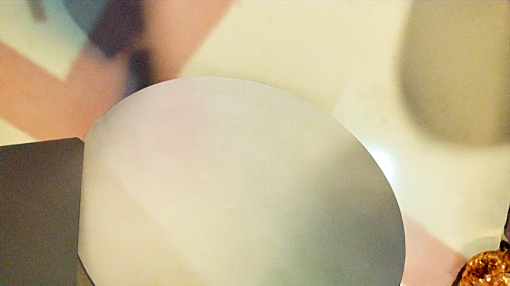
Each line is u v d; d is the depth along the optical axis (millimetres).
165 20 91
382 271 71
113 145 74
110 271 59
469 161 108
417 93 98
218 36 93
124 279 59
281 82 98
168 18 91
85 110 105
